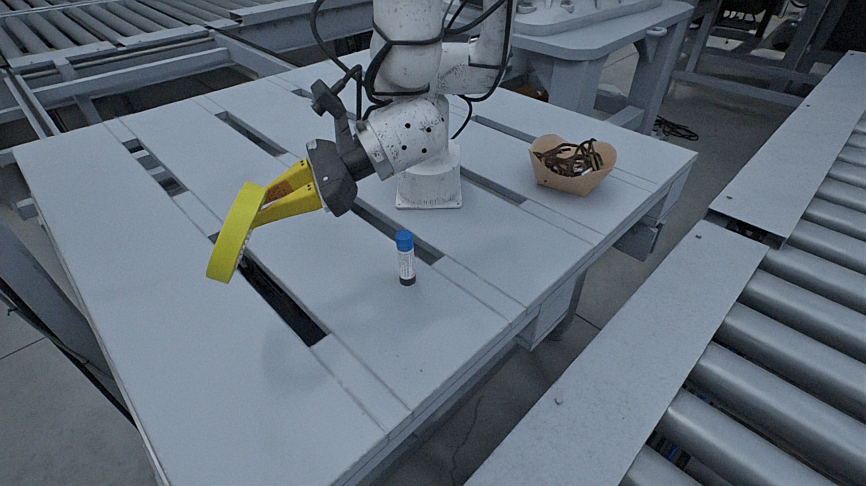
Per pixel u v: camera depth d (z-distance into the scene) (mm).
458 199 841
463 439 1269
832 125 1403
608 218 801
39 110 1642
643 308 846
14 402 1373
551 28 1793
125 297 660
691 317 828
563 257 720
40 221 985
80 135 1087
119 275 697
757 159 1240
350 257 725
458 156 830
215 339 597
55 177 932
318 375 552
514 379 1419
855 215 1101
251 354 578
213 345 590
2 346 1540
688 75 2921
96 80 2046
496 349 625
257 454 477
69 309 862
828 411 697
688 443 695
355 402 523
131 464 1223
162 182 1270
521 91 2699
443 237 763
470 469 1204
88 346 922
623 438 650
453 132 1080
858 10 2778
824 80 1712
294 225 794
